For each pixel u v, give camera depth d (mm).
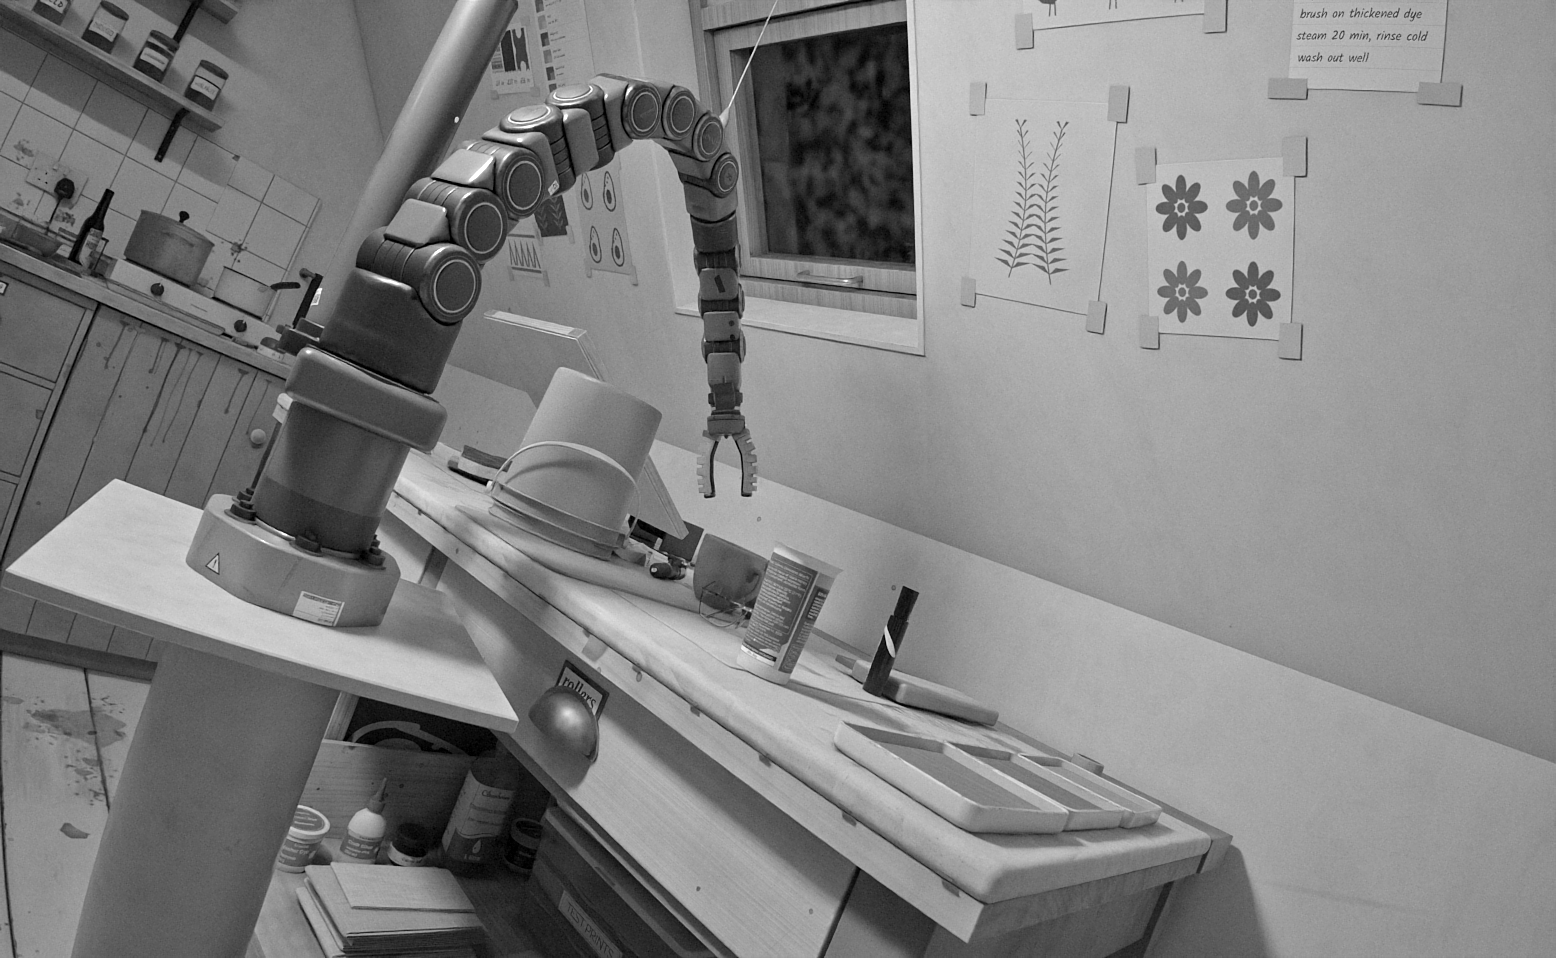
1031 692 1234
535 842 1512
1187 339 986
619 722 682
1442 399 796
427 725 1471
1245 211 883
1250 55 822
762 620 698
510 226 699
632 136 786
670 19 1560
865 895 498
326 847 1304
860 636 1455
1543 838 783
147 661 1994
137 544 569
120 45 2035
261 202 2403
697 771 614
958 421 1293
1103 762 1137
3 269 1564
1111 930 825
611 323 1956
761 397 1635
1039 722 1212
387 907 1104
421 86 720
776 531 1655
